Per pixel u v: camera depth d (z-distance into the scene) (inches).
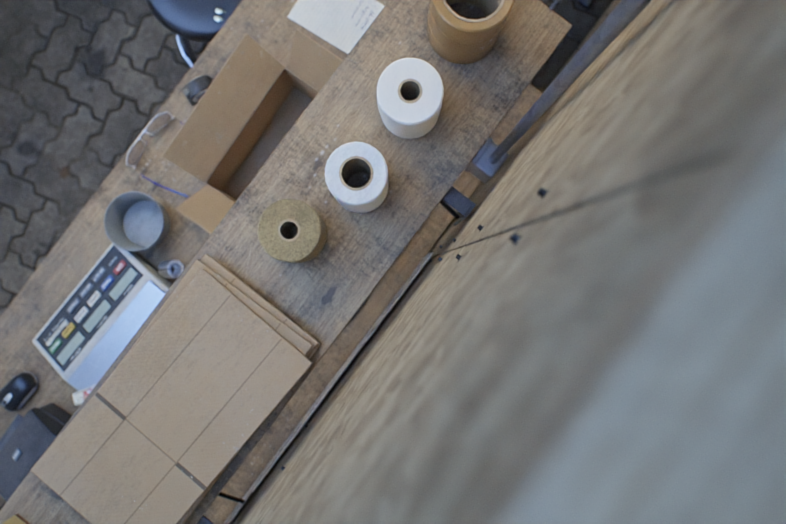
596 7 101.64
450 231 58.53
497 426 7.33
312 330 40.95
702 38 12.15
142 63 101.45
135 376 39.02
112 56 101.47
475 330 12.76
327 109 41.22
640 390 4.01
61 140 101.22
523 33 41.32
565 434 4.04
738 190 4.15
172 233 66.25
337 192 36.00
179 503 38.87
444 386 11.72
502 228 20.99
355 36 66.62
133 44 101.51
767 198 4.04
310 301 40.99
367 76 41.26
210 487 39.86
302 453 34.26
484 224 28.80
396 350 25.56
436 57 41.29
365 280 41.01
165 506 38.87
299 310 40.98
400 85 36.50
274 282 41.01
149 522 38.85
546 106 36.10
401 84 36.50
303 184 41.13
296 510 19.25
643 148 10.29
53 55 101.47
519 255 14.17
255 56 58.17
